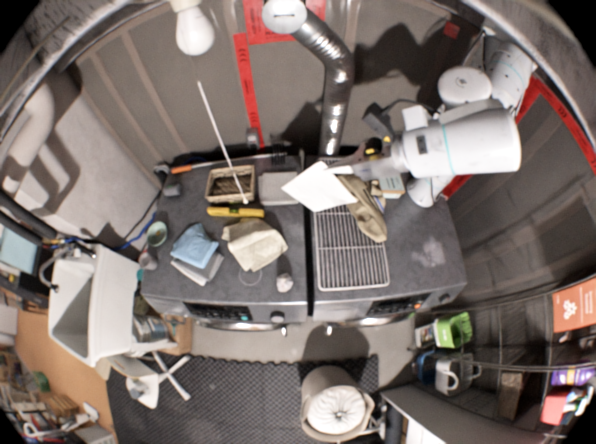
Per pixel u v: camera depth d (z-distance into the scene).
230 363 1.351
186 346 1.330
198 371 1.308
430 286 0.650
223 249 0.724
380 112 0.278
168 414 1.100
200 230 0.739
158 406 1.122
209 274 0.665
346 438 0.743
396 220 0.760
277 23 0.317
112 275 0.725
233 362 1.355
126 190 0.921
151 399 0.866
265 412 1.183
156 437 0.954
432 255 0.698
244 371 1.327
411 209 0.780
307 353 1.408
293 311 0.683
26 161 0.204
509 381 0.371
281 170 0.862
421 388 1.045
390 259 0.698
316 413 0.830
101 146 0.675
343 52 0.450
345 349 1.411
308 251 0.912
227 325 0.780
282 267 0.696
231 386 1.270
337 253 0.712
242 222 0.745
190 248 0.692
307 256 1.018
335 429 0.790
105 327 0.610
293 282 0.675
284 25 0.323
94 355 0.474
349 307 0.677
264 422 1.143
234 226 0.739
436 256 0.694
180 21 0.148
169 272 0.688
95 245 0.653
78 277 0.771
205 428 1.082
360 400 0.865
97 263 0.620
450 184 1.240
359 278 0.665
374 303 0.669
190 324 1.462
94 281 0.587
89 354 0.456
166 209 0.799
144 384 0.902
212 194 0.801
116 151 0.796
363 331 1.462
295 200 0.786
